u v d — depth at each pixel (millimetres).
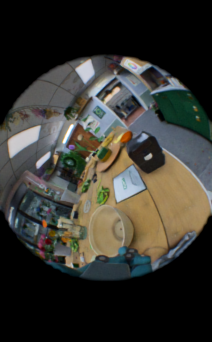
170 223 108
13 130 472
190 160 594
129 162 380
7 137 368
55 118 1788
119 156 508
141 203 211
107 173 520
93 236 176
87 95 1854
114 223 236
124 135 537
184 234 55
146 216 173
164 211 140
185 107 393
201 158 432
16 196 819
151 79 541
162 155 181
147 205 191
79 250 264
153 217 155
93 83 1635
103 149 553
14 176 978
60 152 3552
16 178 1095
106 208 224
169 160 199
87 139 3402
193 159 553
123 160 439
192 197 92
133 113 3681
